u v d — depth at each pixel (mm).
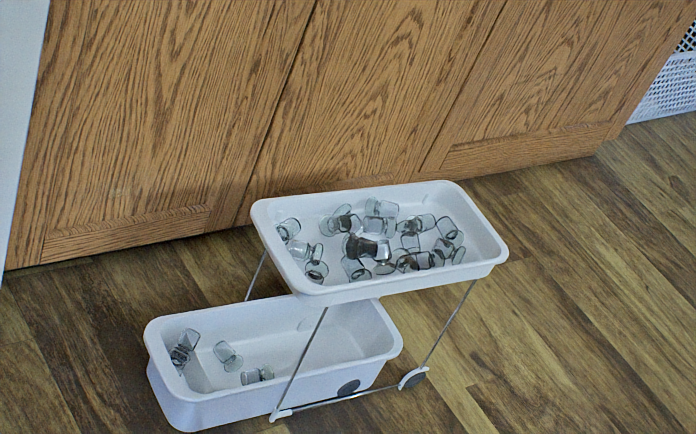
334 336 1757
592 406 1864
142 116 1399
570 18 1954
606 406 1878
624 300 2137
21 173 1339
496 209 2216
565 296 2076
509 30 1853
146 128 1421
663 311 2157
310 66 1506
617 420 1860
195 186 1576
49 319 1577
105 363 1553
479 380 1811
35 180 1362
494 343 1896
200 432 1522
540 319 1994
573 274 2141
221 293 1745
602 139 2401
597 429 1825
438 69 1709
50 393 1480
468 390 1783
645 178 2542
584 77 2153
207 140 1512
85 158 1397
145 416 1508
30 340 1536
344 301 1417
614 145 2610
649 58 2253
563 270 2139
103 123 1367
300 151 1661
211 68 1405
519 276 2071
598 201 2386
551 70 2056
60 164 1368
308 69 1508
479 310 1950
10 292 1588
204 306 1710
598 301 2103
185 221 1613
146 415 1510
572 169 2450
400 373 1755
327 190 1775
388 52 1599
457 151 2067
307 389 1589
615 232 2315
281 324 1695
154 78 1359
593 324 2041
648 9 2094
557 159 2440
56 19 1189
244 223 1708
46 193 1392
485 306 1965
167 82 1378
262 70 1453
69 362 1531
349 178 1802
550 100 2144
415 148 1834
